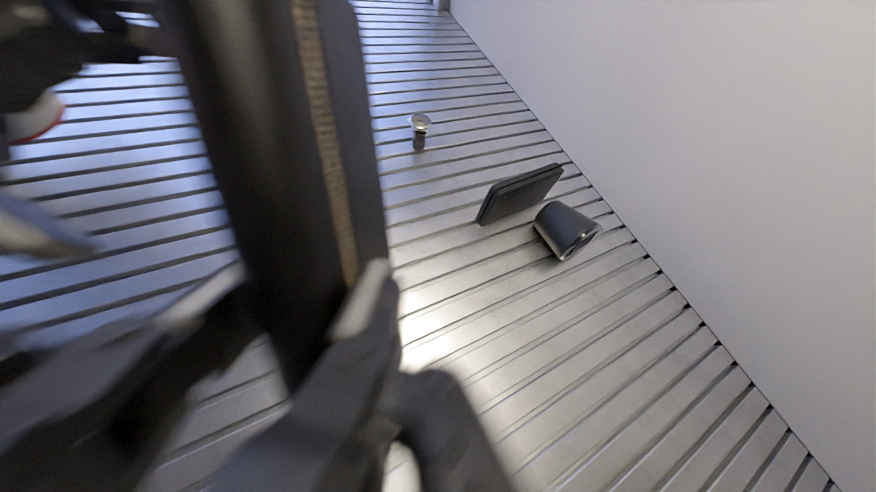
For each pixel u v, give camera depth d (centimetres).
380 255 13.1
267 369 33.1
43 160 39.5
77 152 40.6
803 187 35.5
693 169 45.2
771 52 34.4
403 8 83.1
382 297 8.3
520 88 72.2
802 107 33.6
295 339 7.2
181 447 28.4
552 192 58.6
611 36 49.7
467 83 71.1
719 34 37.9
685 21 40.5
